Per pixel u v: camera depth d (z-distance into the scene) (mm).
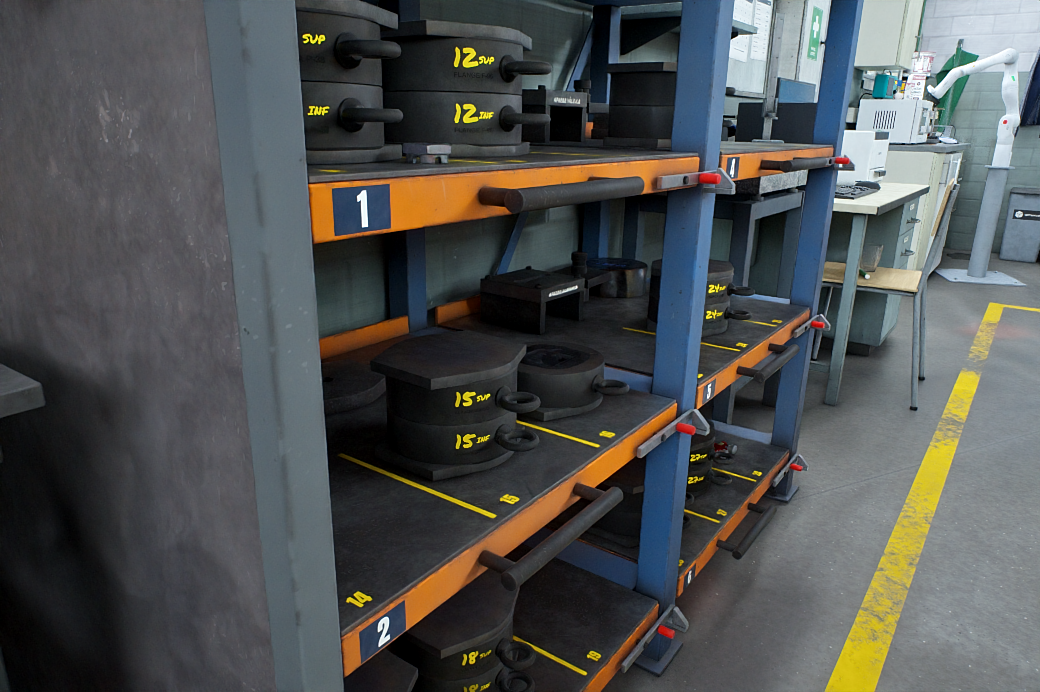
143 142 404
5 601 791
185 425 455
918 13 4505
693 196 1127
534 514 889
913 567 1725
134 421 496
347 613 673
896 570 1712
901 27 4269
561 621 1273
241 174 336
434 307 1750
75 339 520
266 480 388
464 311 1693
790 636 1484
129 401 493
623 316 1722
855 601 1598
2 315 592
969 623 1534
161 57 374
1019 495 2076
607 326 1635
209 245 390
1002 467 2246
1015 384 2982
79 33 416
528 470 955
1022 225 5686
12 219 534
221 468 441
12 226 537
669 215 1158
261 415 376
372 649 684
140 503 523
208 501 461
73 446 571
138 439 499
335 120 644
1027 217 5652
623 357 1422
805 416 2611
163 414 468
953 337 3637
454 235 1759
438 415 913
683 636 1478
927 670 1398
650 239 2655
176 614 532
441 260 1738
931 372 3108
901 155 4517
